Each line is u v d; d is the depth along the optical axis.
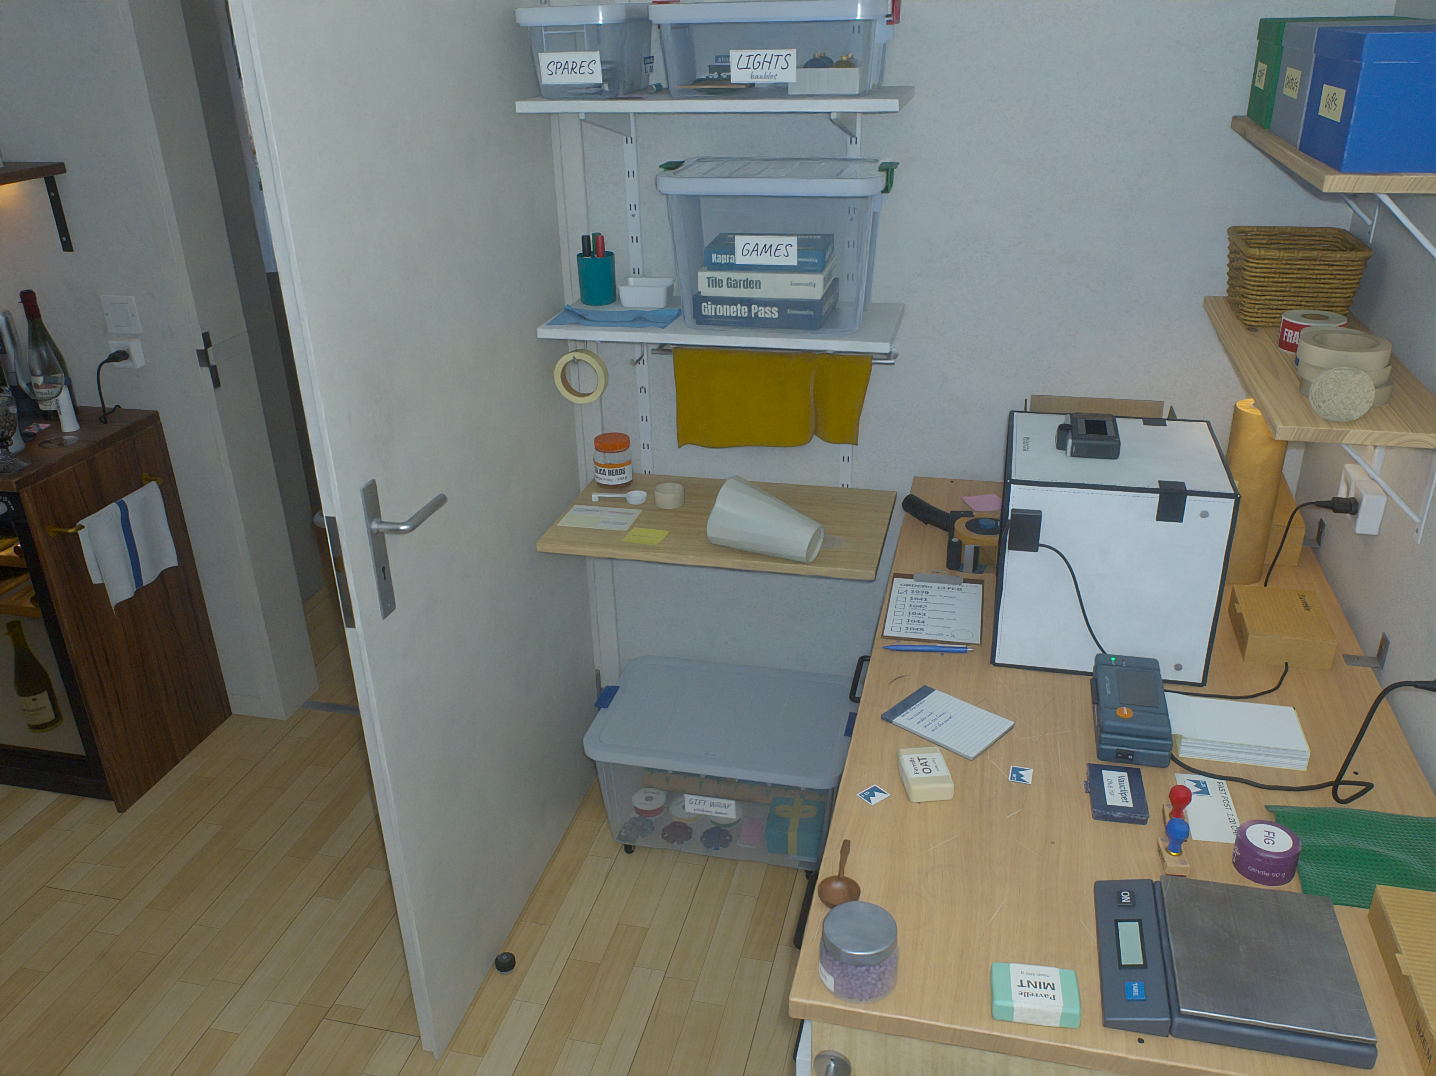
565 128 2.294
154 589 2.850
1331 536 2.012
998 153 2.139
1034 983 1.146
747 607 2.677
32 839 2.729
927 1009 1.154
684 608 2.719
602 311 2.271
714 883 2.538
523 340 2.230
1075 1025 1.123
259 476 2.954
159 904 2.520
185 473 2.898
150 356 2.774
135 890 2.562
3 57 2.533
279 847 2.682
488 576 2.160
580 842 2.672
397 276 1.750
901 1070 1.193
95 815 2.805
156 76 2.492
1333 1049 1.069
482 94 1.977
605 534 2.290
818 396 2.350
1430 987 1.107
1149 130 2.064
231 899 2.529
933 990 1.176
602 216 2.366
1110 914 1.239
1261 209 2.075
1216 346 2.192
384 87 1.672
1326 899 1.223
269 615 3.043
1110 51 2.026
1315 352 1.548
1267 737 1.503
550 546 2.258
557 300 2.383
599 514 2.374
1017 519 1.610
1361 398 1.466
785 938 2.385
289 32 1.446
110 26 2.429
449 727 2.049
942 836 1.389
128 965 2.361
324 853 2.659
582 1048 2.147
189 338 2.710
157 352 2.764
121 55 2.451
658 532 2.291
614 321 2.202
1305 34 1.571
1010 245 2.202
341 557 1.703
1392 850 1.343
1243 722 1.535
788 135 2.213
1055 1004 1.122
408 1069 2.114
